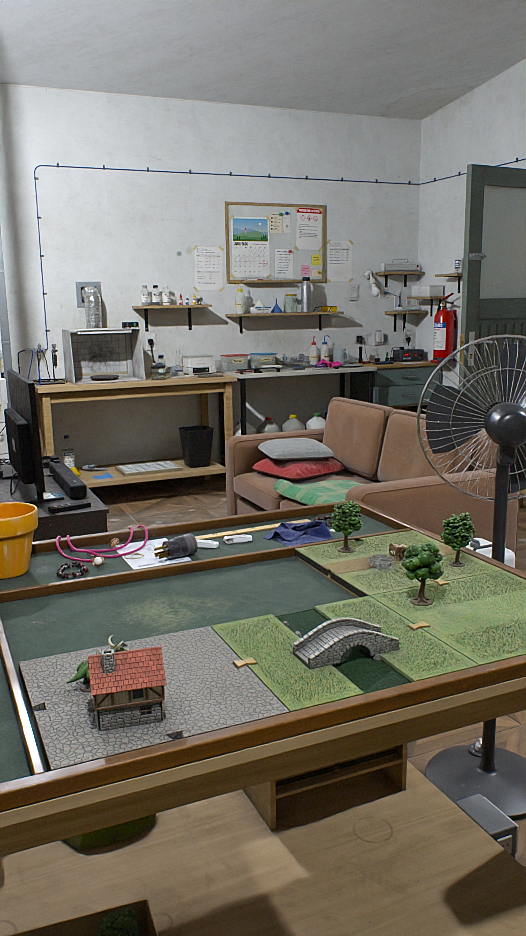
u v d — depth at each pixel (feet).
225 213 18.164
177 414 18.682
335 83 17.017
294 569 5.182
